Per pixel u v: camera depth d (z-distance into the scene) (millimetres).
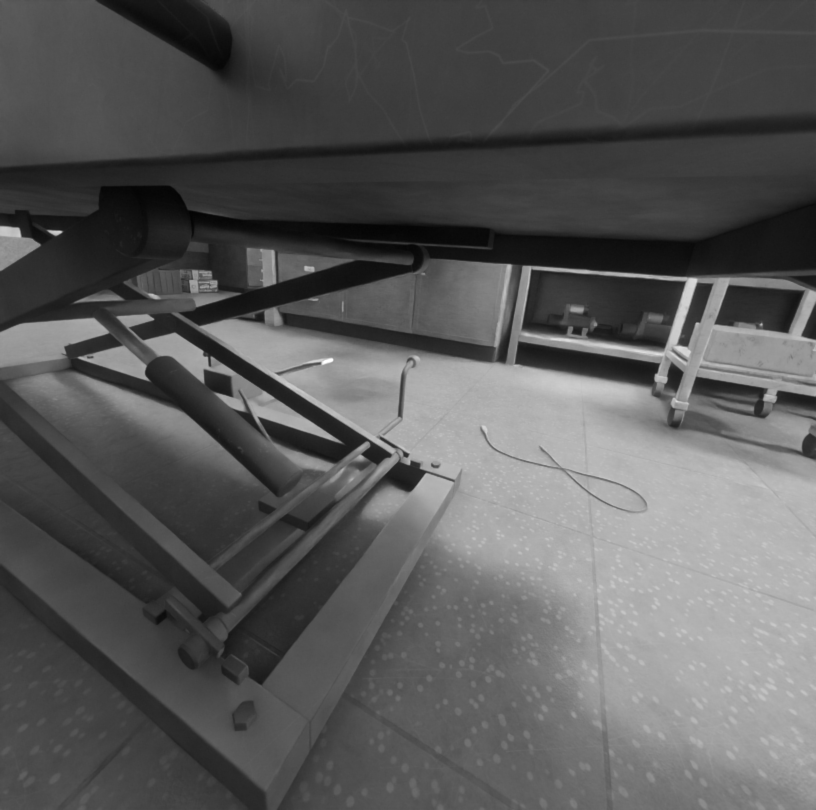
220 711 302
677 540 625
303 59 68
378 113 65
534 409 1194
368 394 1199
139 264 243
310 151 73
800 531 679
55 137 107
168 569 388
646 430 1100
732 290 1793
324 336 2058
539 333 1802
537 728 346
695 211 303
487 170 72
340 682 349
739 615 489
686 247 494
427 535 557
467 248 619
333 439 782
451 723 344
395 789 298
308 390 1187
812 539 659
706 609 493
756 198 248
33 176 129
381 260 491
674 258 502
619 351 1545
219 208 574
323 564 512
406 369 787
